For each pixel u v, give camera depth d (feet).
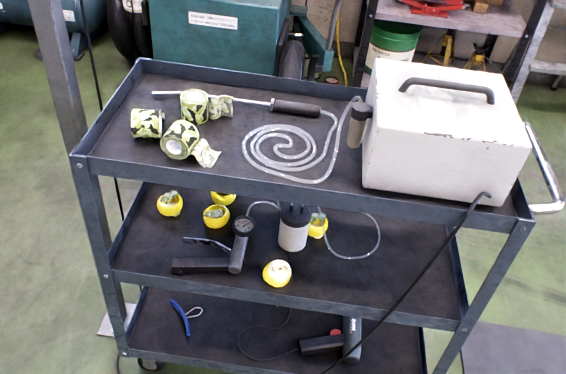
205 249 3.869
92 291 5.237
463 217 2.784
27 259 5.467
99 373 4.595
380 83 2.990
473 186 2.851
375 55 8.270
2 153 6.709
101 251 3.371
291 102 3.507
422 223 4.288
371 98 3.110
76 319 4.981
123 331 4.008
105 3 8.673
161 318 4.573
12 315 4.953
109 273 3.522
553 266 6.060
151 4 6.710
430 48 9.222
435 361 4.981
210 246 3.896
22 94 7.758
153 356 4.242
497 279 3.103
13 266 5.383
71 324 4.936
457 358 5.027
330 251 3.964
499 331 5.275
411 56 8.330
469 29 7.443
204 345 4.412
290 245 3.974
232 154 3.150
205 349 4.384
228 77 3.729
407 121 2.712
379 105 2.808
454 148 2.698
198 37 6.945
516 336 5.248
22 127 7.156
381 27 8.642
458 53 9.223
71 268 5.429
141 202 4.192
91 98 7.839
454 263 3.982
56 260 5.490
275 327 4.606
